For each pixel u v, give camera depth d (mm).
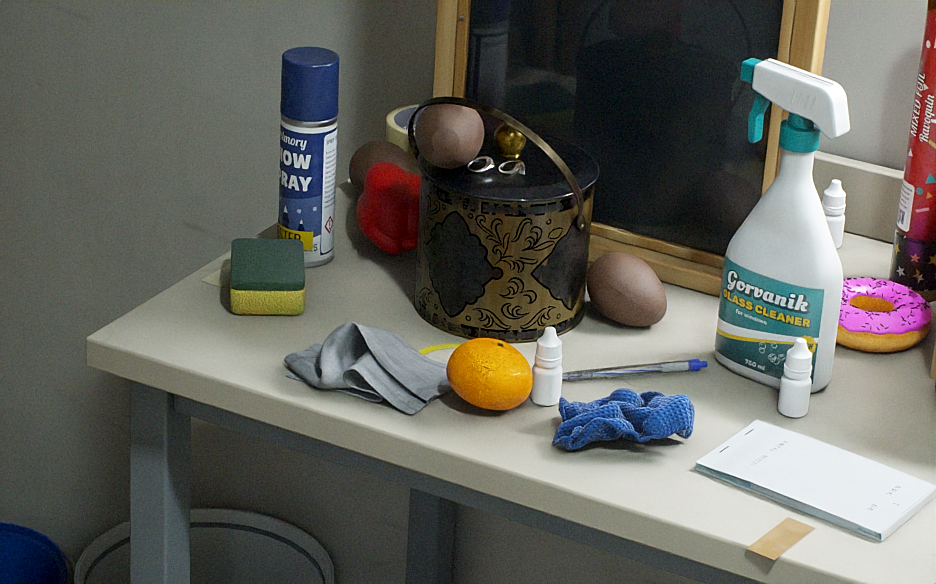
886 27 2318
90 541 3079
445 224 2111
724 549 1860
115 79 2796
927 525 1892
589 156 2171
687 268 2249
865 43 2334
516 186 2088
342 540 2876
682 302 2230
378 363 2040
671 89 2236
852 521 1876
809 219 2026
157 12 2733
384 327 2151
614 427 1948
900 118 2344
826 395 2079
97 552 2795
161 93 2771
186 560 2234
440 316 2149
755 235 2052
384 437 1982
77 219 2899
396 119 2486
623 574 2694
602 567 2705
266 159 2731
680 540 1876
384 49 2603
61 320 2970
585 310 2204
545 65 2292
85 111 2834
